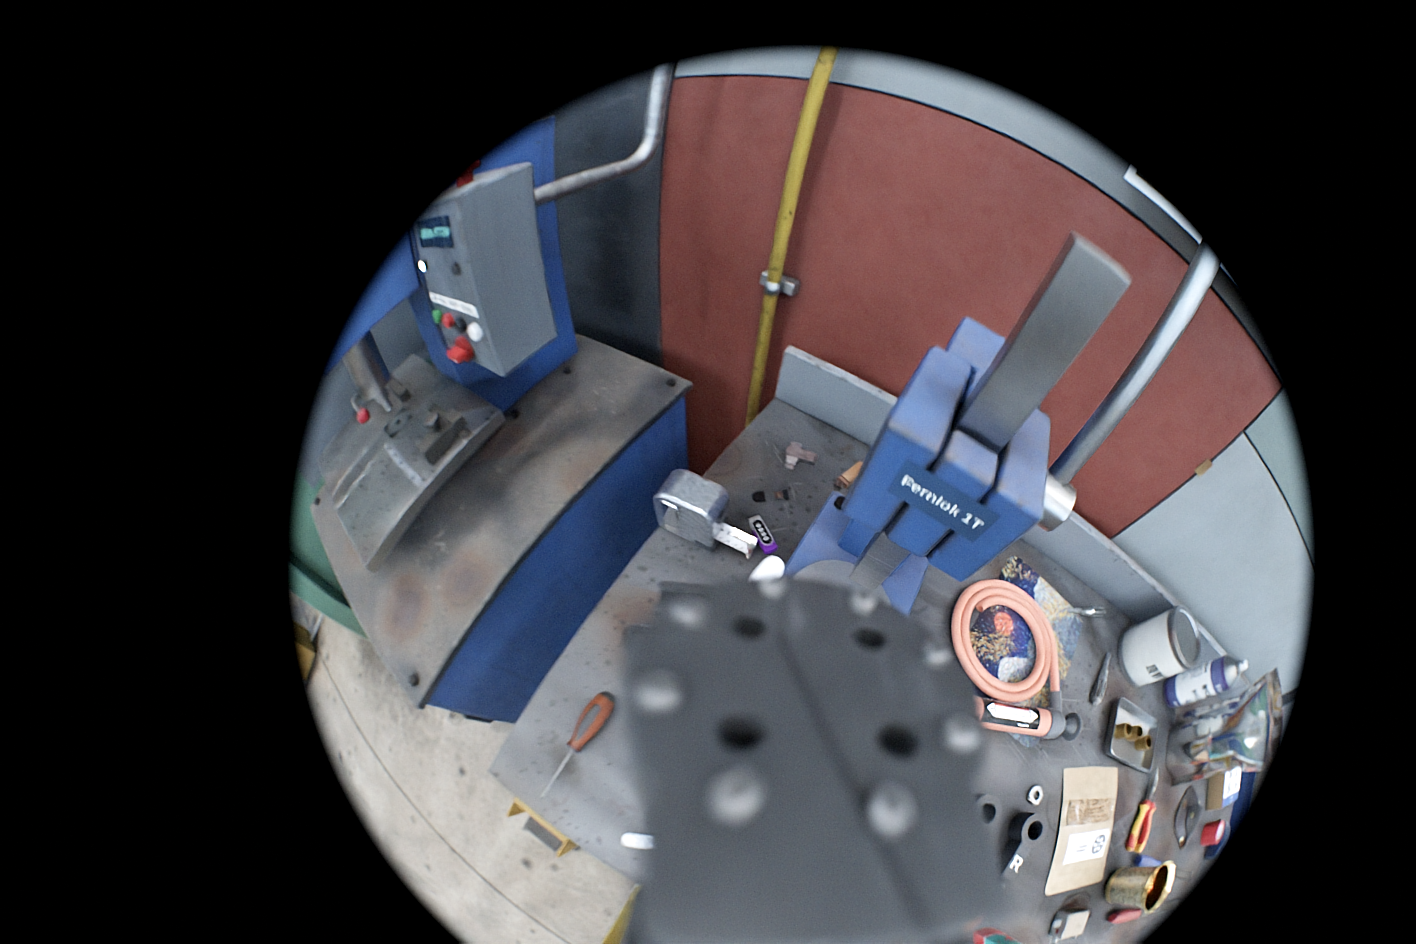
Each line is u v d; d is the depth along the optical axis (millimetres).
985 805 412
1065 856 390
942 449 199
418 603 423
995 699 488
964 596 530
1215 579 514
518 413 596
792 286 539
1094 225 276
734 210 476
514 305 328
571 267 684
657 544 494
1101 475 544
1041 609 568
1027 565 600
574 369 667
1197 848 402
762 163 393
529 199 238
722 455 574
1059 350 144
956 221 371
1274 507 334
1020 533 204
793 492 569
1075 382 461
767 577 80
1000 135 245
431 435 383
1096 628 578
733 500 544
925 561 520
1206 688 449
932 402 209
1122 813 435
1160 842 412
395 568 430
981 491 197
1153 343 155
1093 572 583
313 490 532
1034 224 322
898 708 60
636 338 798
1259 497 352
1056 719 446
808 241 484
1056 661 509
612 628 437
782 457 593
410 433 408
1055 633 554
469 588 456
